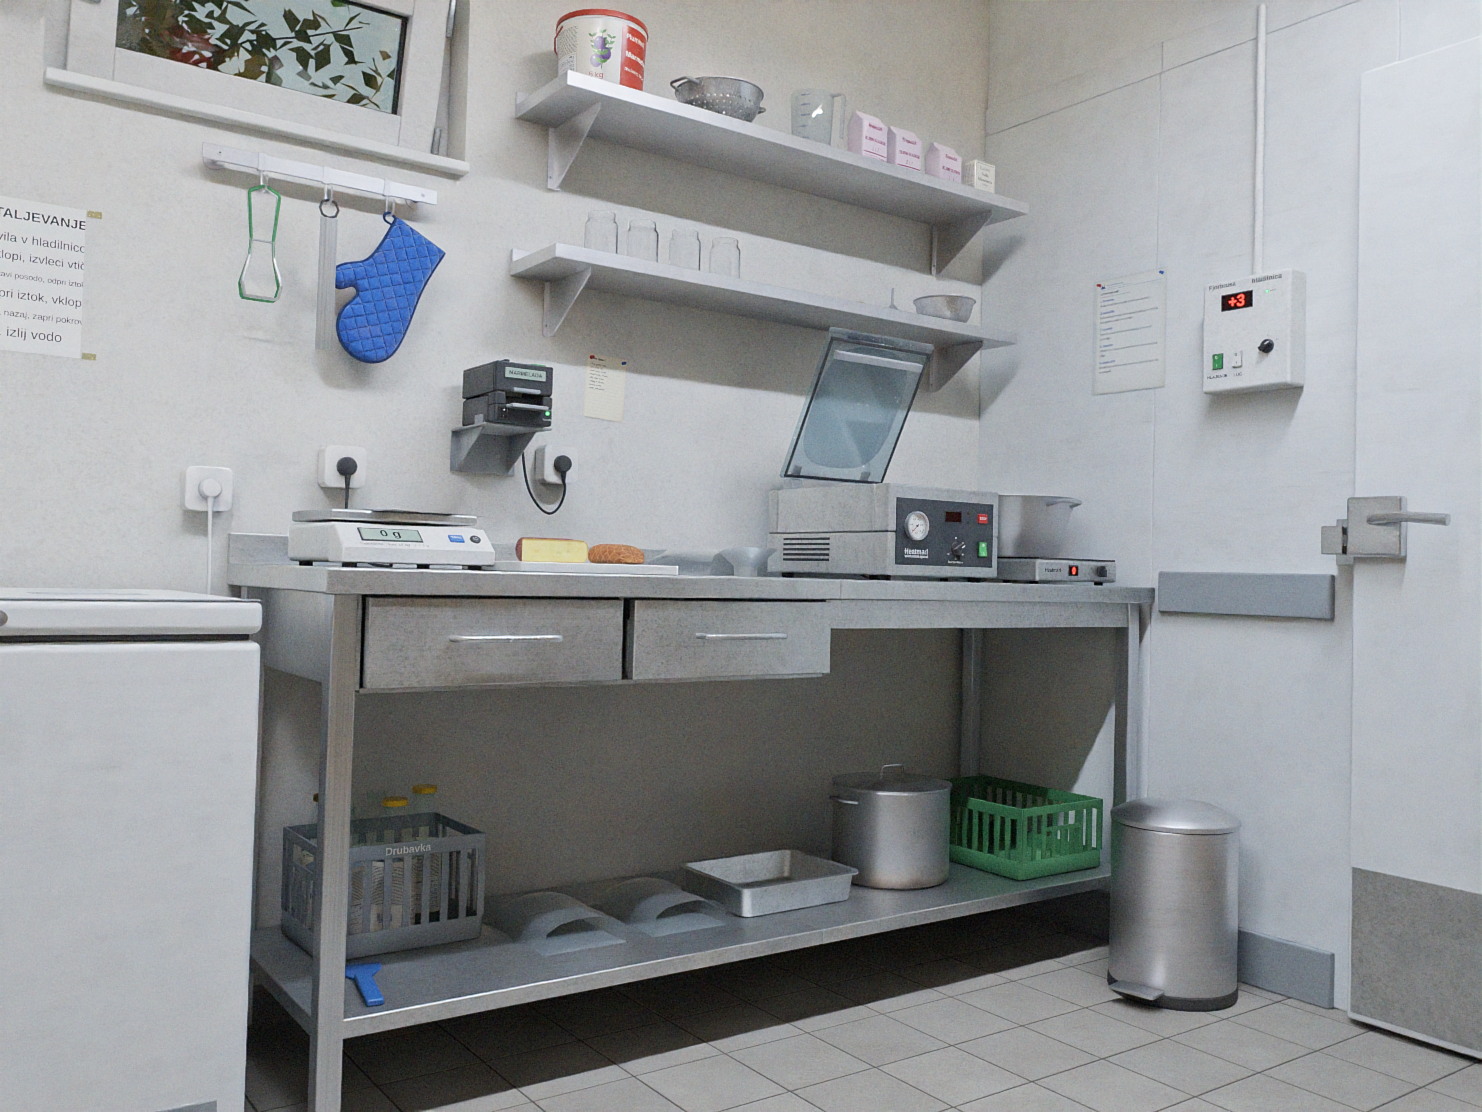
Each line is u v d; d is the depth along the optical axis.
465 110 2.670
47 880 1.611
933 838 2.810
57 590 2.015
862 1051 2.352
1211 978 2.626
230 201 2.380
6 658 1.586
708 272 2.760
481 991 2.049
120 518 2.265
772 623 2.370
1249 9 2.916
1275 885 2.784
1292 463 2.787
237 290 2.387
